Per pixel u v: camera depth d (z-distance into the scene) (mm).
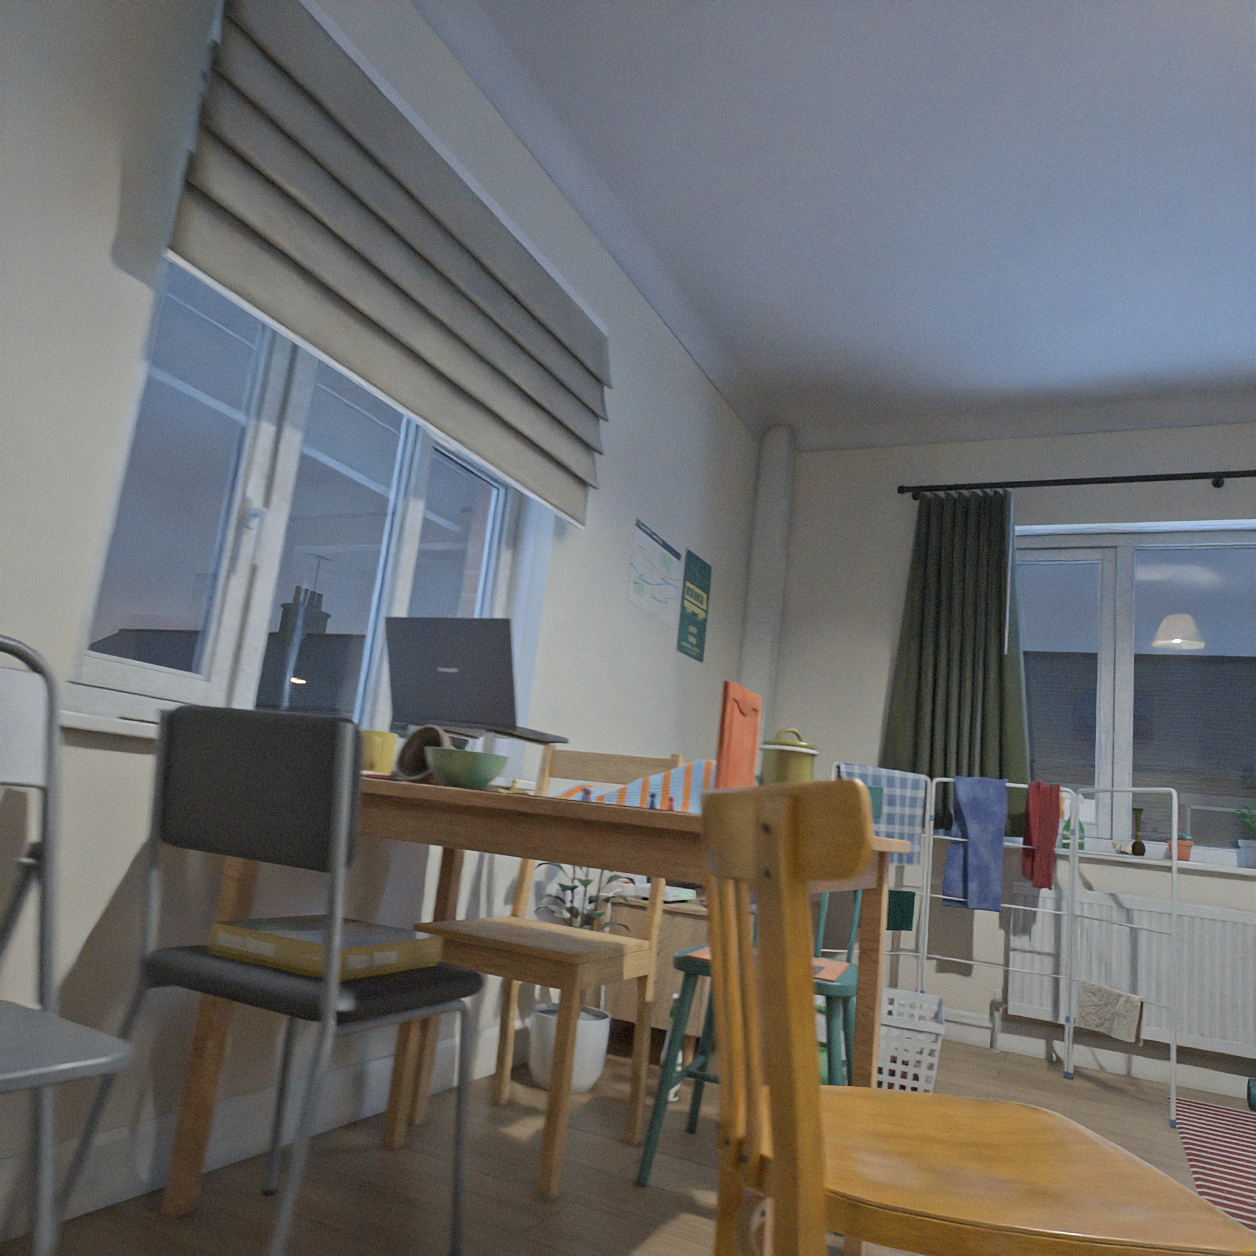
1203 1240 755
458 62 2433
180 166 1711
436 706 2060
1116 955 3579
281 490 2105
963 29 2275
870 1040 1781
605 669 3224
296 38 1824
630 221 3156
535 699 2826
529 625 2862
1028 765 3862
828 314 3583
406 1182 1844
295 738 1368
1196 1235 762
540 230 2801
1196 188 2711
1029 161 2680
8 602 1455
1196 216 2826
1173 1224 779
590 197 3016
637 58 2474
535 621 2855
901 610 4296
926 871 3729
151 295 1663
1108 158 2635
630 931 2994
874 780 3641
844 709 4312
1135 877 3687
